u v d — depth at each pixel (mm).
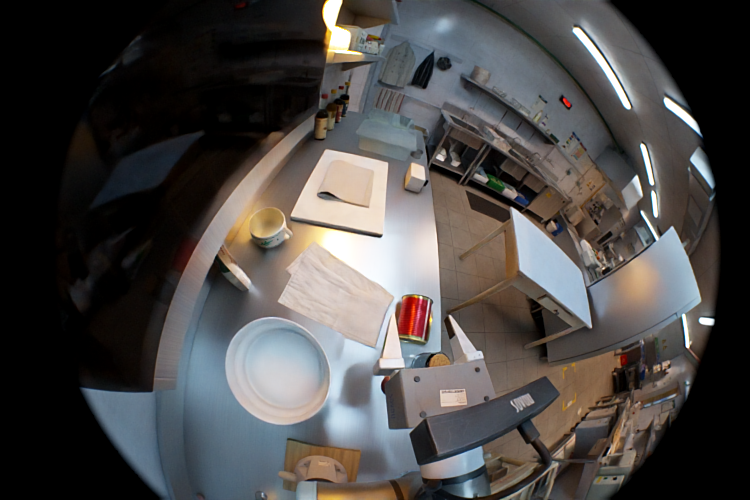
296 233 559
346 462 250
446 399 131
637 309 529
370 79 1966
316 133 833
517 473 299
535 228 1221
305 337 400
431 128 2618
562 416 1072
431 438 63
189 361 256
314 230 584
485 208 2589
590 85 807
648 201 1252
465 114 2289
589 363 1646
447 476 71
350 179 723
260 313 406
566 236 1516
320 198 636
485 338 1471
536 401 77
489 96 1953
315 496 66
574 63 692
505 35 1041
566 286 988
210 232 141
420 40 1436
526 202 2739
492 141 2083
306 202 609
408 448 311
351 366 410
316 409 274
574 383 1379
